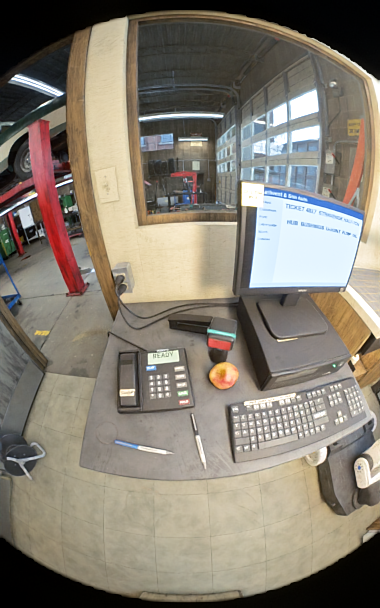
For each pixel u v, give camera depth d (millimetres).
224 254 634
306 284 436
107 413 391
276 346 430
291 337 437
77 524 346
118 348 564
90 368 1301
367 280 531
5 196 1409
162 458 309
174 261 647
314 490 483
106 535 338
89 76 161
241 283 432
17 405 794
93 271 2650
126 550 271
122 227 551
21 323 1731
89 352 1429
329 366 379
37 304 2040
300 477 589
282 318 489
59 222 1600
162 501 584
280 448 290
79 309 1906
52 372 1237
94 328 1661
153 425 374
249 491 599
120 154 390
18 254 4674
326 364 367
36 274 2876
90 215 495
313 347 412
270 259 396
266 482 624
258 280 428
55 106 835
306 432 300
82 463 274
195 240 597
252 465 280
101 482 637
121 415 390
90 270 2691
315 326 453
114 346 571
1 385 698
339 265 399
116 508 513
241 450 300
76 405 1037
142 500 580
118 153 387
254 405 374
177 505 566
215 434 352
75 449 779
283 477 623
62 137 1449
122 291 603
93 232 536
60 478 584
